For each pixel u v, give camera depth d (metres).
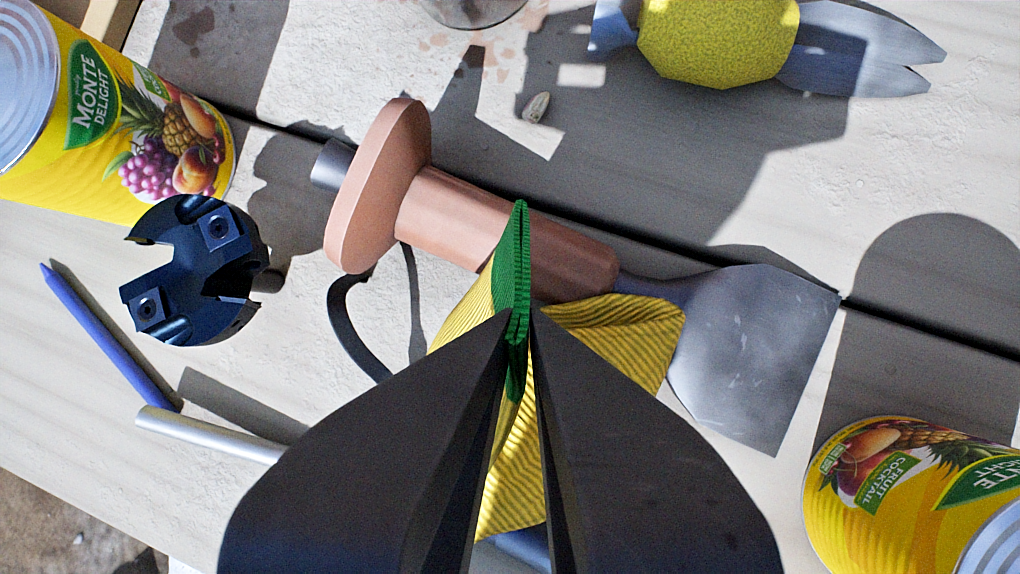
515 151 0.266
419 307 0.265
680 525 0.056
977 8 0.240
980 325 0.227
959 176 0.234
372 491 0.061
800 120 0.247
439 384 0.088
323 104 0.284
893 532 0.161
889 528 0.164
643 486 0.062
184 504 0.273
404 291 0.267
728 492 0.061
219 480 0.271
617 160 0.258
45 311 0.297
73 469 0.284
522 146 0.265
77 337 0.292
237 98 0.292
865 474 0.190
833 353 0.235
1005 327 0.225
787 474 0.232
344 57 0.285
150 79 0.240
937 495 0.154
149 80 0.238
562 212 0.267
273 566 0.055
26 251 0.303
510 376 0.123
